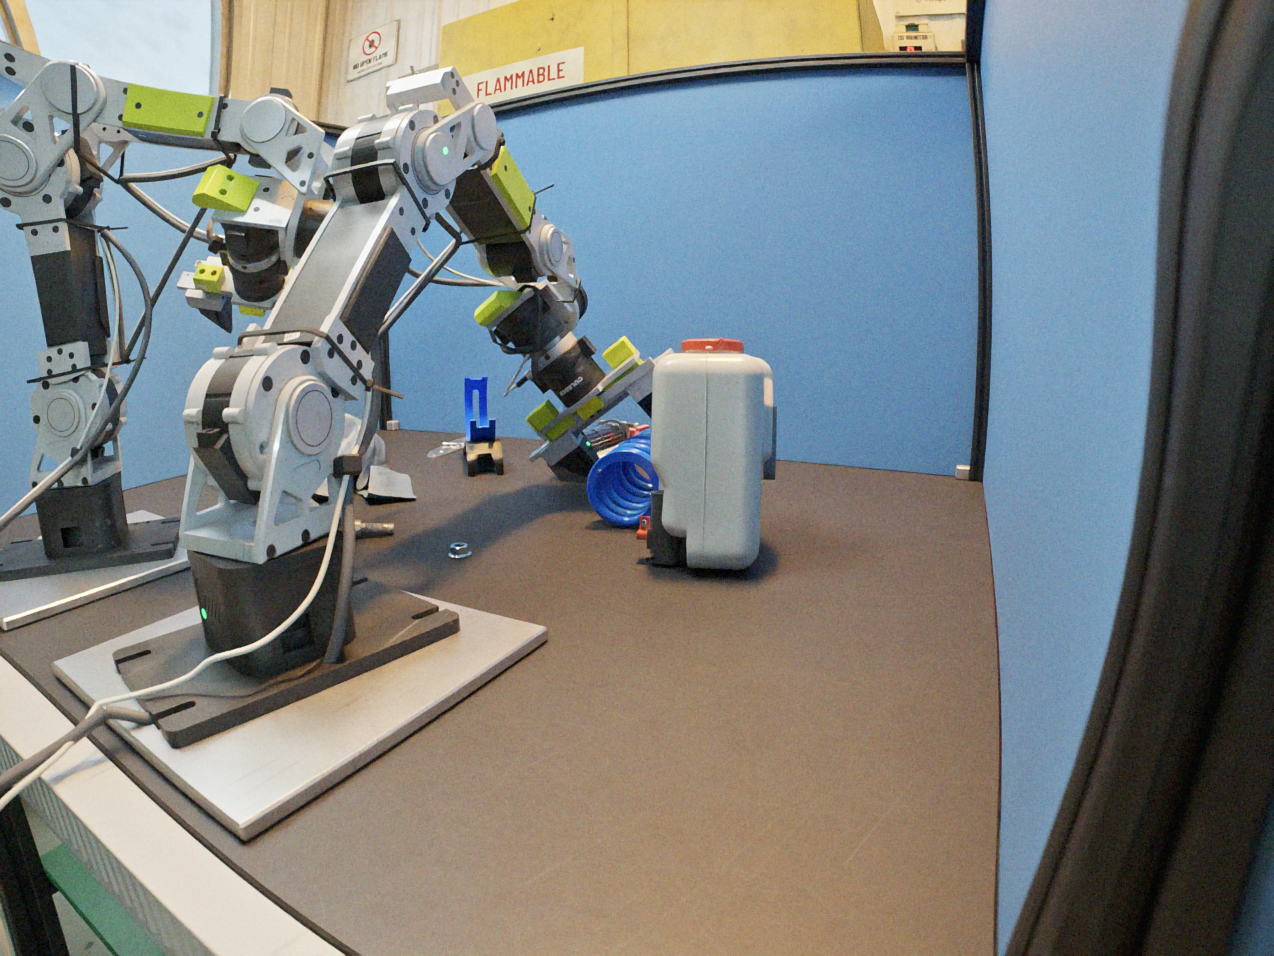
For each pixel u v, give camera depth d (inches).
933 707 13.85
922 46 49.18
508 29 48.36
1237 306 2.39
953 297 34.20
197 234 24.19
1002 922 7.43
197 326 38.05
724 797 11.45
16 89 26.31
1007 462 20.54
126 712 11.41
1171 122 2.77
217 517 15.05
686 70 37.29
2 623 15.85
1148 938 3.09
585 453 31.00
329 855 9.50
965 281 33.69
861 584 21.26
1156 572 2.84
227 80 70.50
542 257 26.77
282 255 21.88
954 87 31.20
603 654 17.10
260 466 13.53
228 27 68.56
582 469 31.41
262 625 13.57
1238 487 2.64
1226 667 2.73
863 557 23.75
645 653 17.13
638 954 7.93
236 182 19.99
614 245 42.77
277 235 22.13
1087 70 7.18
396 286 17.43
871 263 35.92
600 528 27.68
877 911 8.34
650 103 39.55
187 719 11.56
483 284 30.51
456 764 12.41
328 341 14.84
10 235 26.64
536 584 21.78
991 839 9.45
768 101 36.29
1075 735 6.39
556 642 17.76
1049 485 11.25
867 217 35.42
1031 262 14.78
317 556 14.59
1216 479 2.56
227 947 7.41
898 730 13.13
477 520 28.85
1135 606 3.24
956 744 12.36
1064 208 9.57
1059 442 10.45
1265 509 2.55
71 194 18.74
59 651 15.06
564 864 9.80
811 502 31.23
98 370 21.20
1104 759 3.13
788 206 37.32
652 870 9.66
